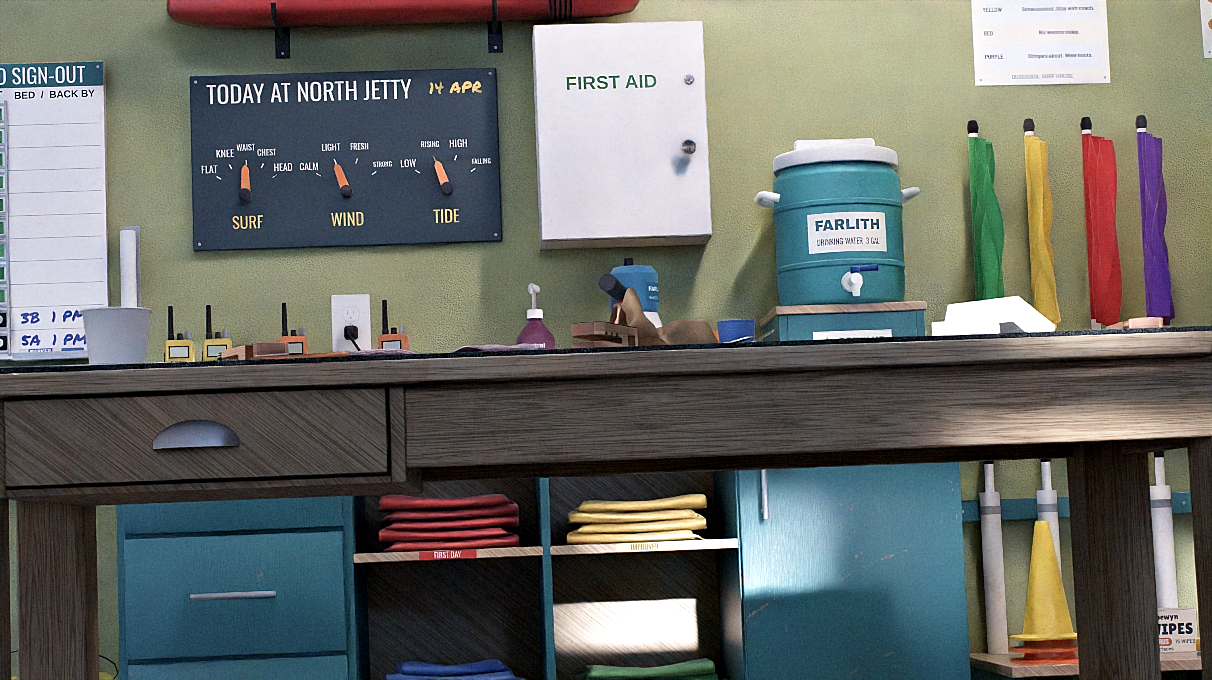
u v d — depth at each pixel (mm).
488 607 4638
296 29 4757
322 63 4753
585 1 4638
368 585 4630
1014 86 4824
